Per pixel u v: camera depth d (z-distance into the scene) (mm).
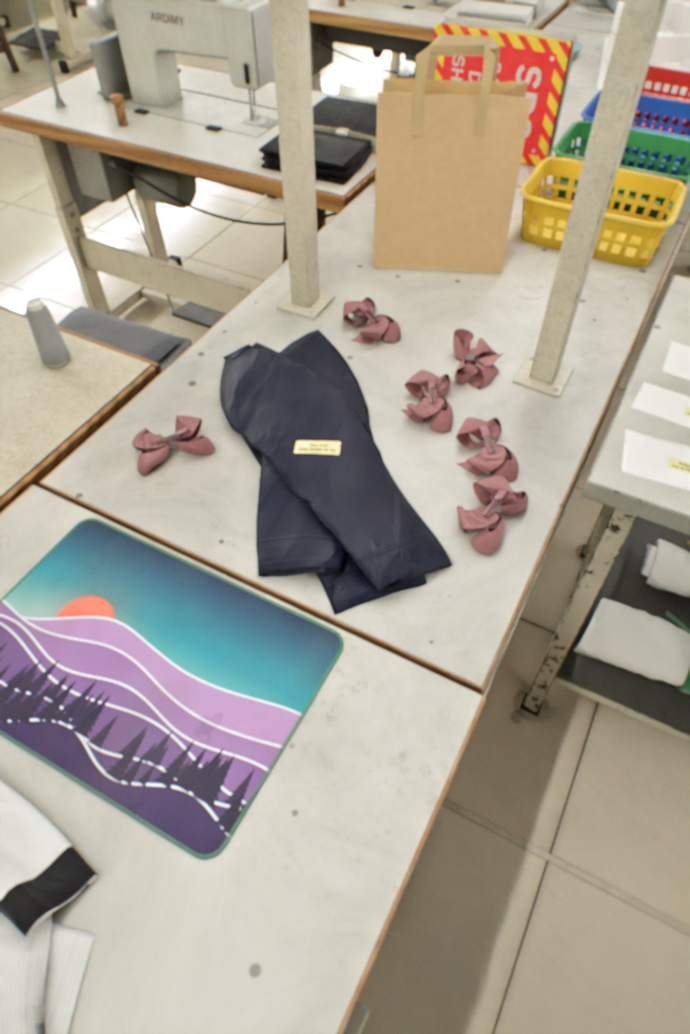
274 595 876
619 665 1364
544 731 1519
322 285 1316
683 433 1007
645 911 1295
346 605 849
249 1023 586
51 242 2887
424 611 848
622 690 1367
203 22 1661
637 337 1237
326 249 1402
